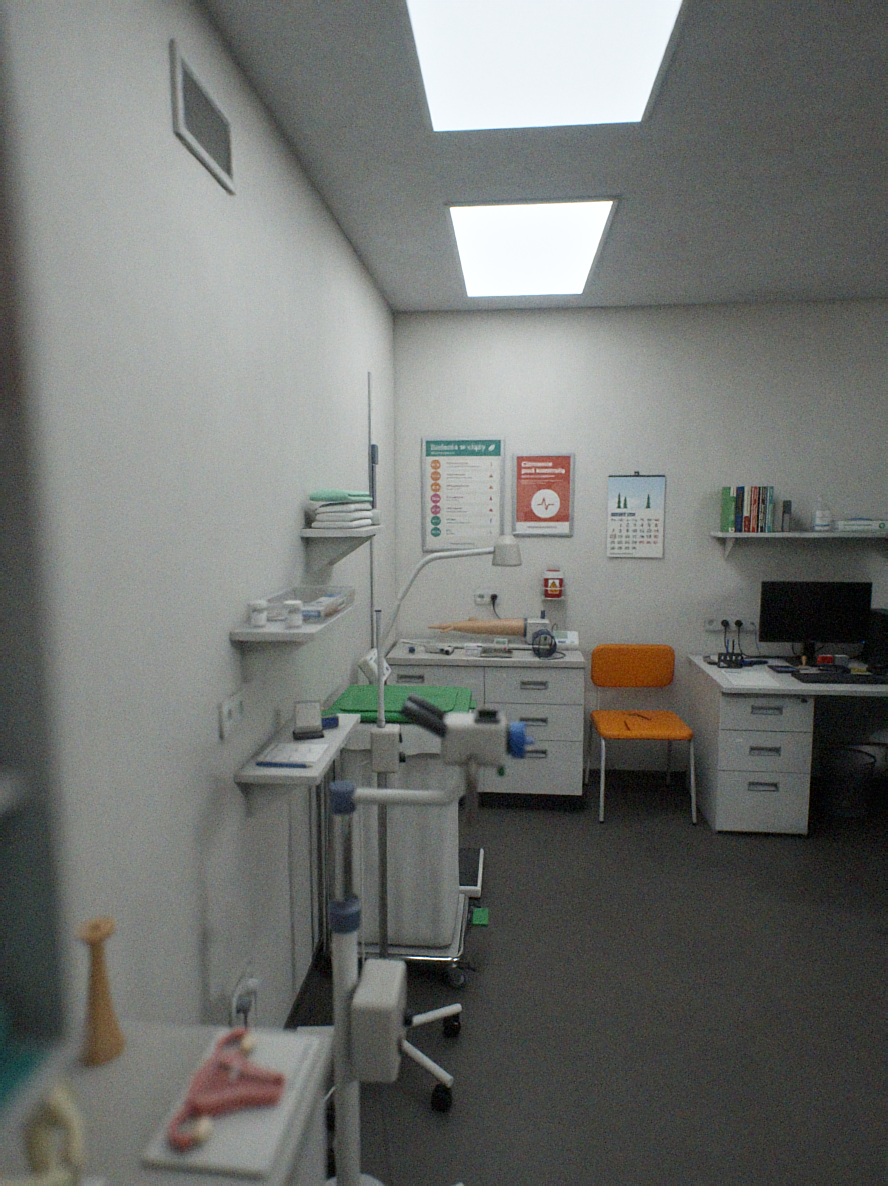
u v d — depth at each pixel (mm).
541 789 3888
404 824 2485
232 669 1784
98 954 1020
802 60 1804
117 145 1255
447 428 4191
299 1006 2390
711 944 2762
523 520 4208
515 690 3838
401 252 3154
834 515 4068
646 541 4160
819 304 3949
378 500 3728
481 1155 1883
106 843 1237
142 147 1339
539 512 4195
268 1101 935
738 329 3998
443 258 3232
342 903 1466
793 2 1597
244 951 1892
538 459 4161
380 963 1548
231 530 1769
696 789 4022
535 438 4156
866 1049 2250
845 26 1679
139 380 1329
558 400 4121
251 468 1902
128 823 1307
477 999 2458
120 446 1266
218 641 1697
